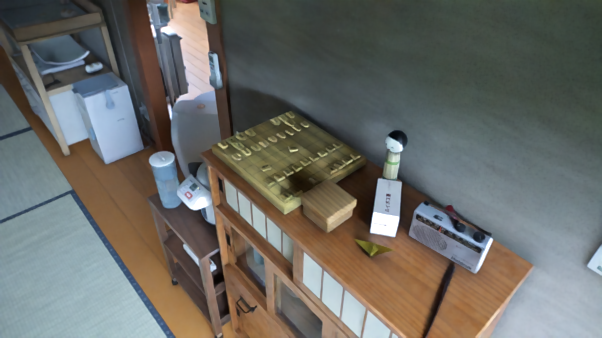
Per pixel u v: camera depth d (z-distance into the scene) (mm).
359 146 1398
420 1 1012
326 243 1063
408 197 1210
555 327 1105
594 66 792
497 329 1269
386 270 1007
